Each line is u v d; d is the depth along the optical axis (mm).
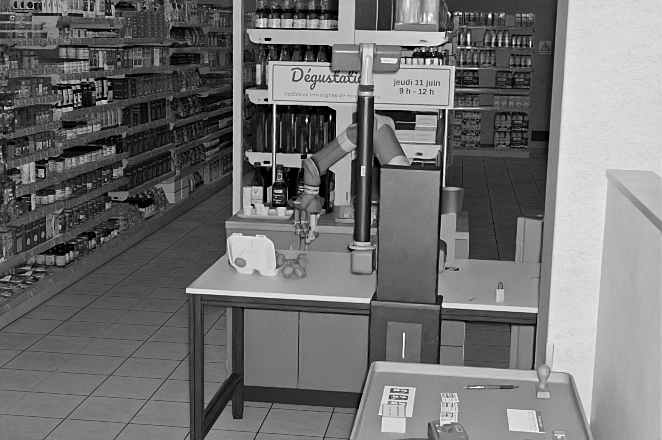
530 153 15431
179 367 5304
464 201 10833
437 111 5808
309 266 4179
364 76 3149
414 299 3187
